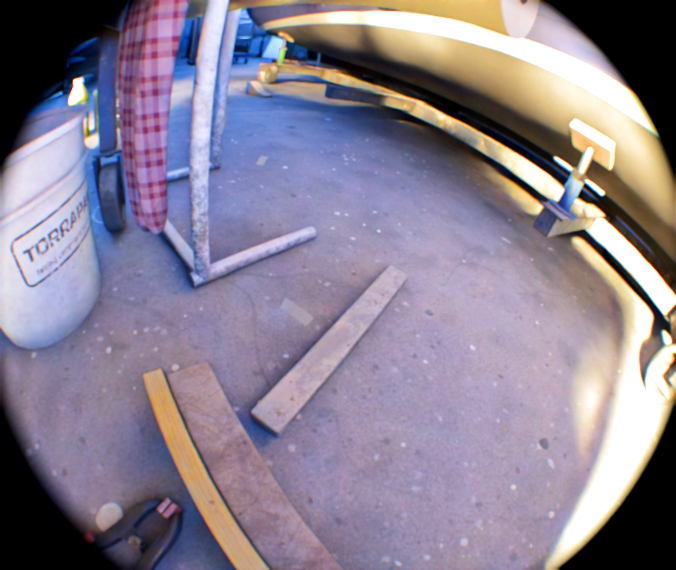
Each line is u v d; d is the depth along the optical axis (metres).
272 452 0.313
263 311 0.459
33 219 0.213
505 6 0.121
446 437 0.364
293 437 0.332
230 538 0.196
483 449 0.355
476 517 0.281
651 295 0.718
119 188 0.469
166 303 0.426
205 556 0.205
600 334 0.609
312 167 0.880
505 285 0.650
